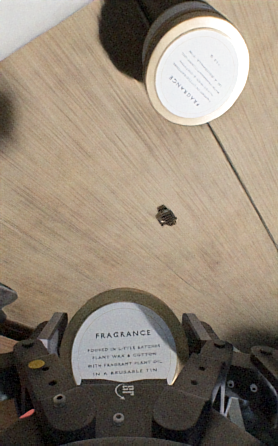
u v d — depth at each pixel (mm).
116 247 375
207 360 101
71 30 193
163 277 435
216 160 279
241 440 73
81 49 202
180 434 66
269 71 218
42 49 201
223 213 335
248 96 232
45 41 197
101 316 142
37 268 403
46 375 90
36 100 227
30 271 408
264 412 108
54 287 444
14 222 331
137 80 219
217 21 153
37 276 419
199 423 71
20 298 466
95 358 137
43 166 275
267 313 551
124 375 135
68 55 204
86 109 235
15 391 113
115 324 141
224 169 287
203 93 181
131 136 255
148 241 368
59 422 67
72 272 414
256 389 112
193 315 159
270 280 456
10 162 270
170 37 158
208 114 192
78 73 214
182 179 295
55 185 293
